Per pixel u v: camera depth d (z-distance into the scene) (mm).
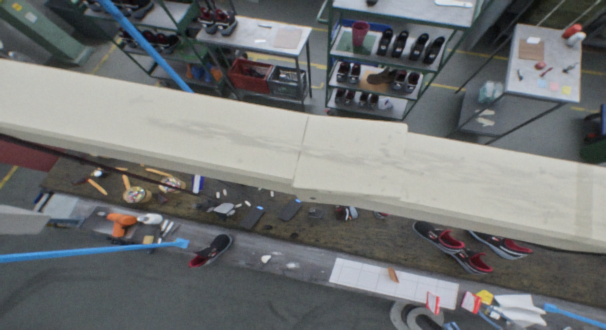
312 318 1691
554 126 2170
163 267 1794
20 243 1847
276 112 159
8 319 1686
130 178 1218
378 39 1440
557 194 142
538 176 145
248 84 1960
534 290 1059
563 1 1923
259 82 1895
